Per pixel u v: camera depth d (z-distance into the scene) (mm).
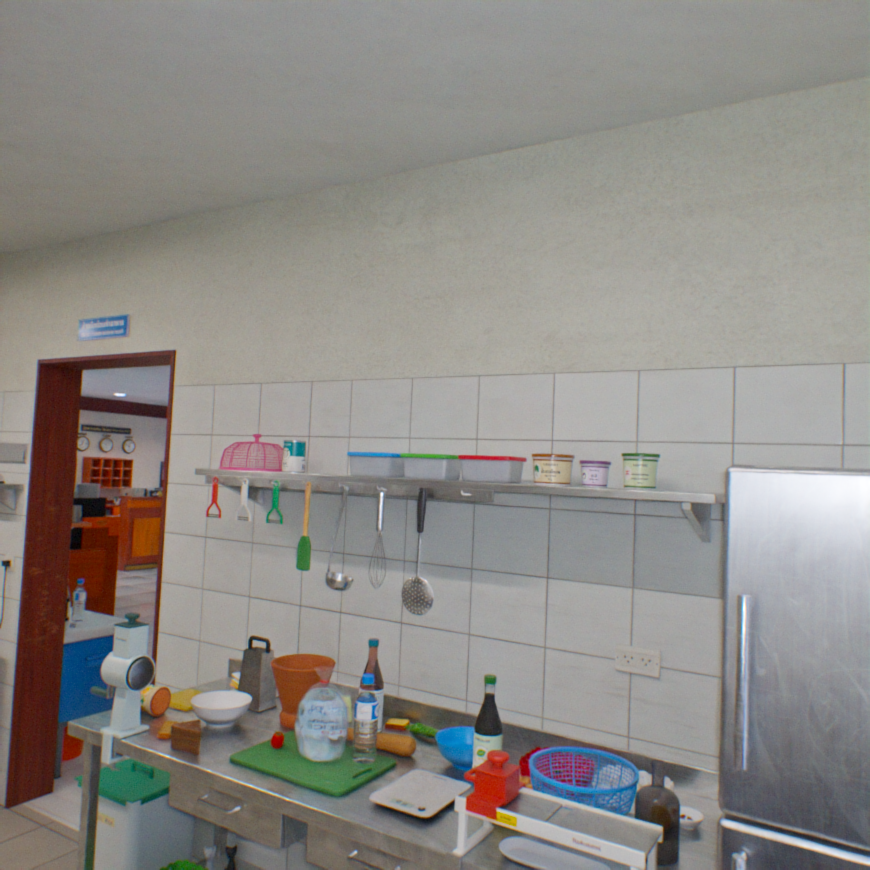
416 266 2484
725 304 1964
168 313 3119
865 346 1791
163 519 3036
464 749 2091
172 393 3066
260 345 2831
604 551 2087
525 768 1922
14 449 3628
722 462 1941
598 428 2121
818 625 1211
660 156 2082
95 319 3365
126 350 3246
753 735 1250
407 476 2446
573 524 2139
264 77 1958
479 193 2377
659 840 1472
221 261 2974
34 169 2658
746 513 1279
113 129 2307
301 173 2589
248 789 1848
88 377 9528
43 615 3597
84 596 4128
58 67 1953
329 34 1751
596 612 2087
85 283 3436
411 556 2416
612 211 2143
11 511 3619
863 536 1187
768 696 1242
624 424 2083
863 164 1820
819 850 1190
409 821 1693
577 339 2172
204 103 2114
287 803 1781
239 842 2712
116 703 2164
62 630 3680
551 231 2238
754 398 1912
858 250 1812
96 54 1882
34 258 3668
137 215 3111
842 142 1847
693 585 1958
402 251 2518
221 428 2910
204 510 2927
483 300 2343
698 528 1856
